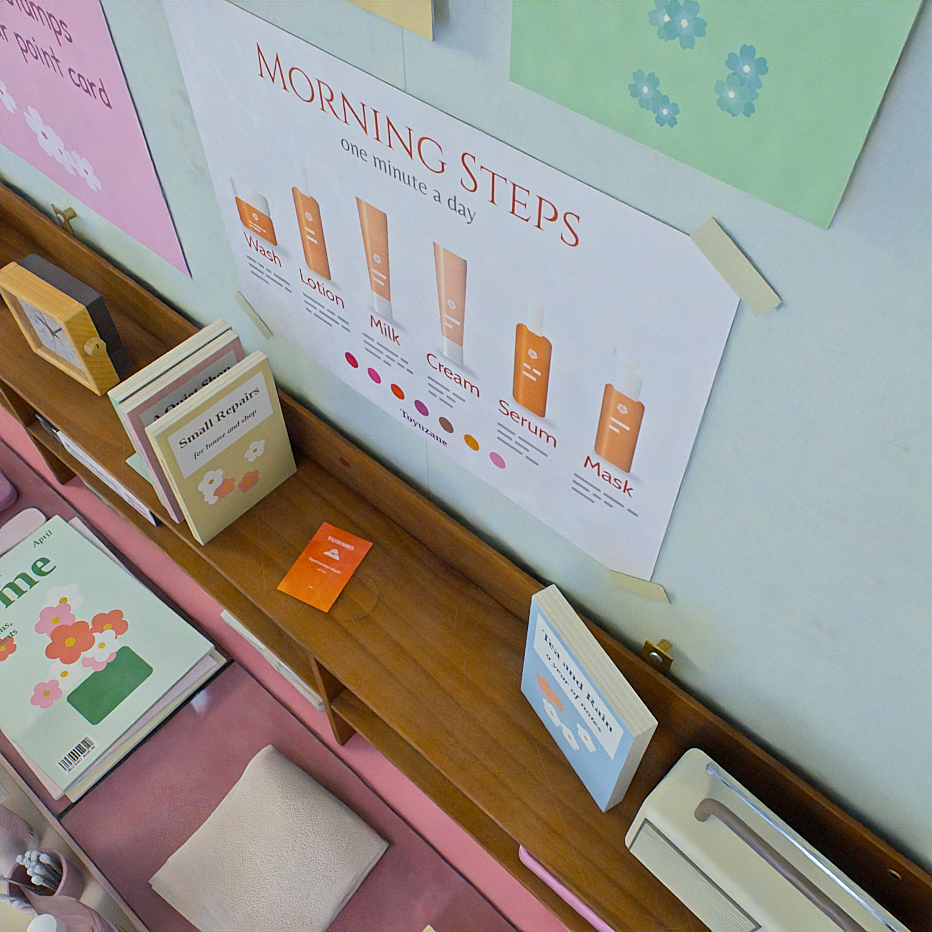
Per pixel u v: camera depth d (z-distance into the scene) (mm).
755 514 472
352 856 795
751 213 359
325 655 699
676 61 325
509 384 551
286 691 914
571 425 533
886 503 406
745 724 618
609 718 534
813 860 517
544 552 662
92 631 929
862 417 384
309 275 640
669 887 585
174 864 806
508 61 395
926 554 409
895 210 318
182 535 765
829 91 294
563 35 351
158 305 840
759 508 466
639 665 628
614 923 589
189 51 564
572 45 351
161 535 895
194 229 728
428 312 563
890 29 271
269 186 600
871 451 393
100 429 833
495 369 551
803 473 429
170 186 709
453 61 418
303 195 578
